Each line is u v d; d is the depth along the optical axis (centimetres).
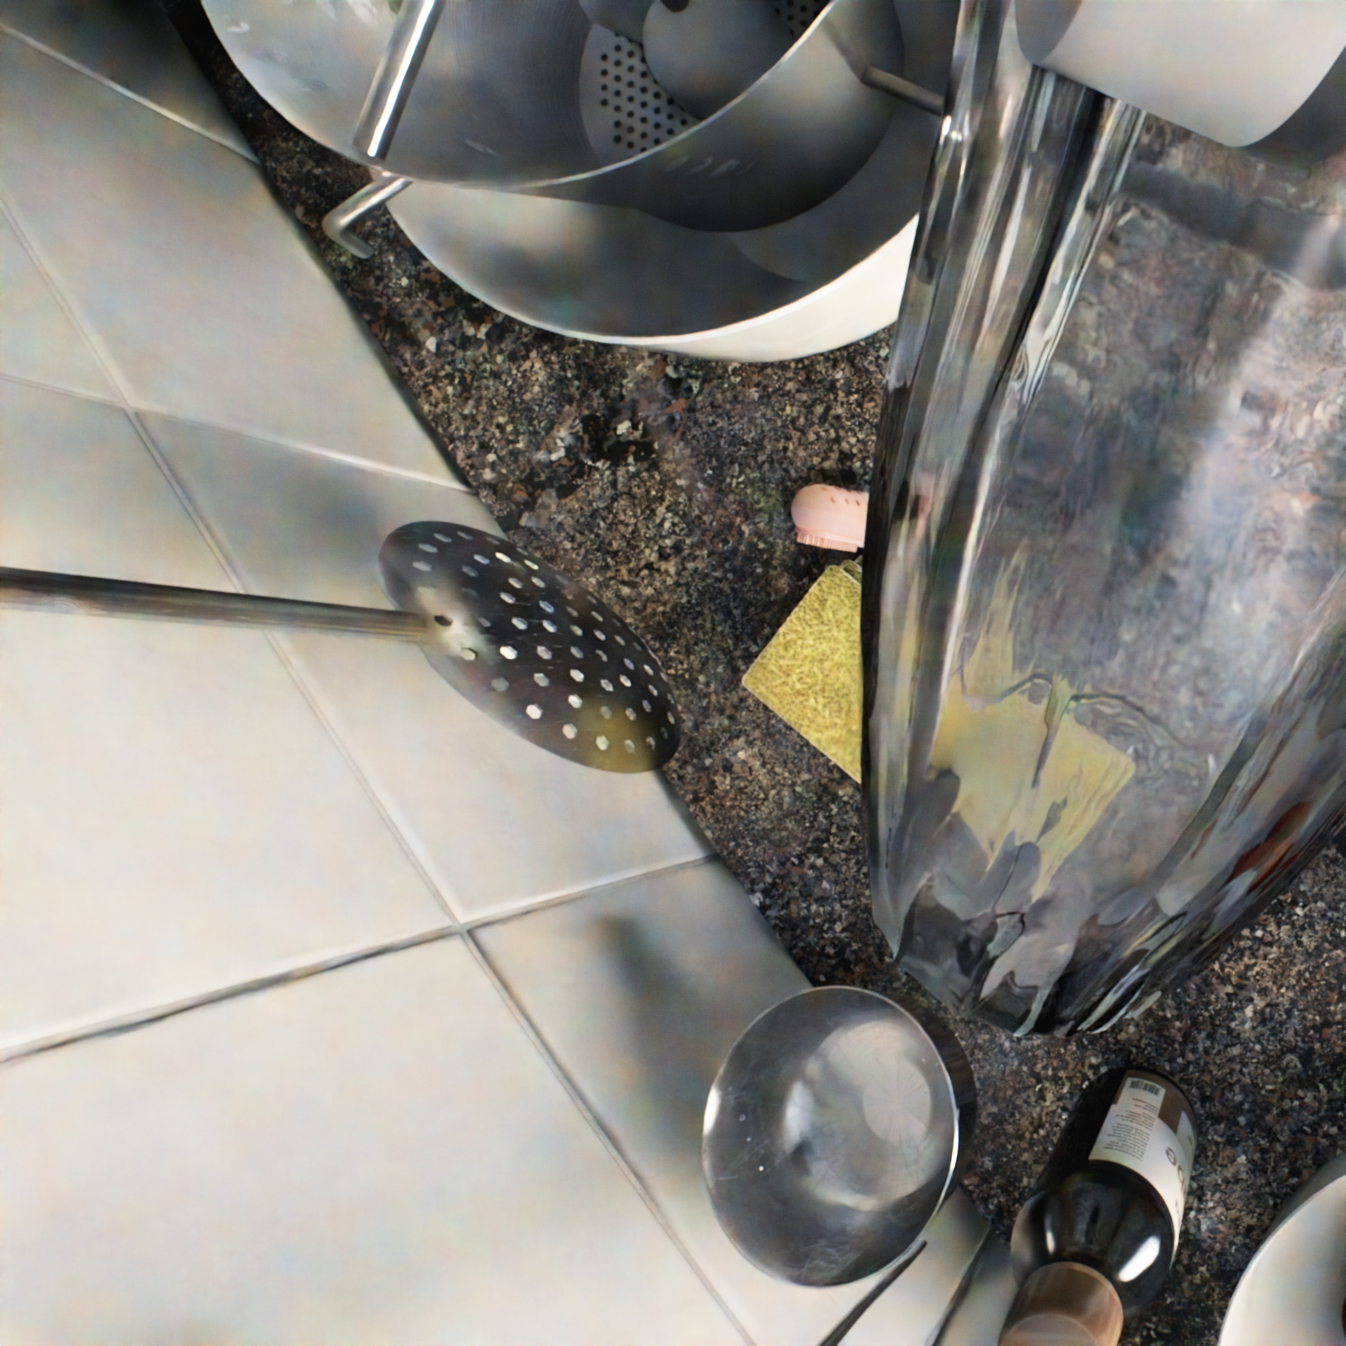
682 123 28.3
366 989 20.0
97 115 29.1
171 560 22.1
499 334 34.5
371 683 25.3
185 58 35.4
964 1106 24.1
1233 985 33.6
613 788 31.8
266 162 34.8
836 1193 25.9
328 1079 18.2
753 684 32.1
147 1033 16.0
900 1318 27.5
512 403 34.4
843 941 33.6
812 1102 27.0
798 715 32.0
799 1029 26.5
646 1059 25.7
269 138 34.8
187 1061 16.3
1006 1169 33.3
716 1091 24.4
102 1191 14.2
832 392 34.4
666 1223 23.0
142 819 18.1
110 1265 13.7
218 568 23.2
